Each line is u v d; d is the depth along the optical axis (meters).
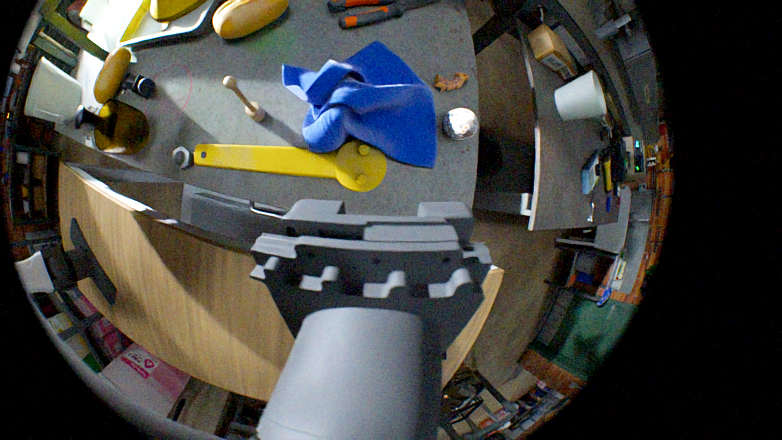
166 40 0.270
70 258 0.116
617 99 0.228
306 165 0.259
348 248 0.055
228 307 0.211
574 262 0.863
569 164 0.258
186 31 0.240
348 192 0.274
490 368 1.017
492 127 1.194
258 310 0.215
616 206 0.314
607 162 0.253
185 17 0.274
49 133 0.734
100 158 0.927
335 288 0.055
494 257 1.115
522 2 0.249
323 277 0.056
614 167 0.267
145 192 0.962
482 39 0.437
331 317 0.056
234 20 0.233
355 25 0.285
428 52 0.306
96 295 0.167
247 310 0.214
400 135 0.283
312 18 0.294
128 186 0.948
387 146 0.266
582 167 0.266
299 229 0.072
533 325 1.102
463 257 0.052
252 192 0.264
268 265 0.060
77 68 0.235
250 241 0.772
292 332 0.075
